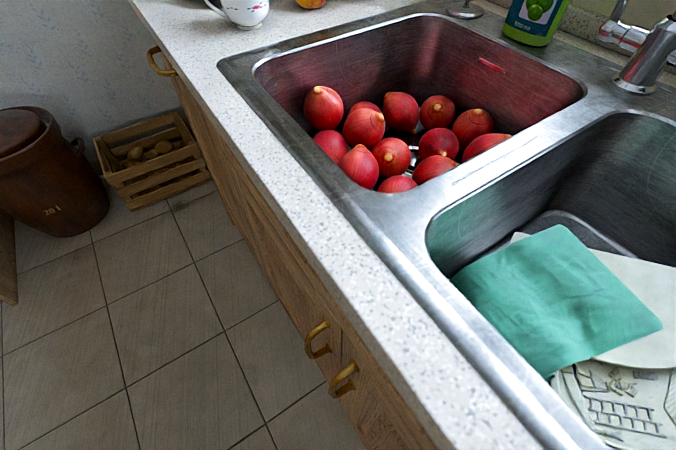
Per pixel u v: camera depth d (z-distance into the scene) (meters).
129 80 1.426
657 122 0.404
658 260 0.462
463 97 0.627
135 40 1.342
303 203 0.320
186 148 1.410
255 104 0.419
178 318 1.176
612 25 0.424
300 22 0.583
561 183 0.487
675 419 0.298
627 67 0.427
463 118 0.574
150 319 1.175
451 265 0.439
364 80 0.629
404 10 0.606
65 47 1.236
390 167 0.541
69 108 1.373
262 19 0.557
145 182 1.411
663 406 0.307
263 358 1.090
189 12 0.615
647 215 0.452
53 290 1.248
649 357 0.317
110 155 1.514
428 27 0.615
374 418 0.555
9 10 1.095
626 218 0.475
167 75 0.638
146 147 1.663
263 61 0.497
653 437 0.298
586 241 0.506
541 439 0.198
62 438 0.956
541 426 0.202
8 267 1.262
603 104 0.416
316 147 0.368
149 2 0.647
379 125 0.545
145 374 1.062
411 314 0.250
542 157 0.370
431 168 0.511
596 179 0.484
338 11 0.612
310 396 1.019
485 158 0.355
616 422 0.311
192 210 1.488
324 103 0.538
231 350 1.107
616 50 0.504
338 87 0.606
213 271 1.294
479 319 0.245
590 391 0.328
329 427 0.968
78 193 1.283
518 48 0.512
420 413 0.226
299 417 0.985
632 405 0.312
